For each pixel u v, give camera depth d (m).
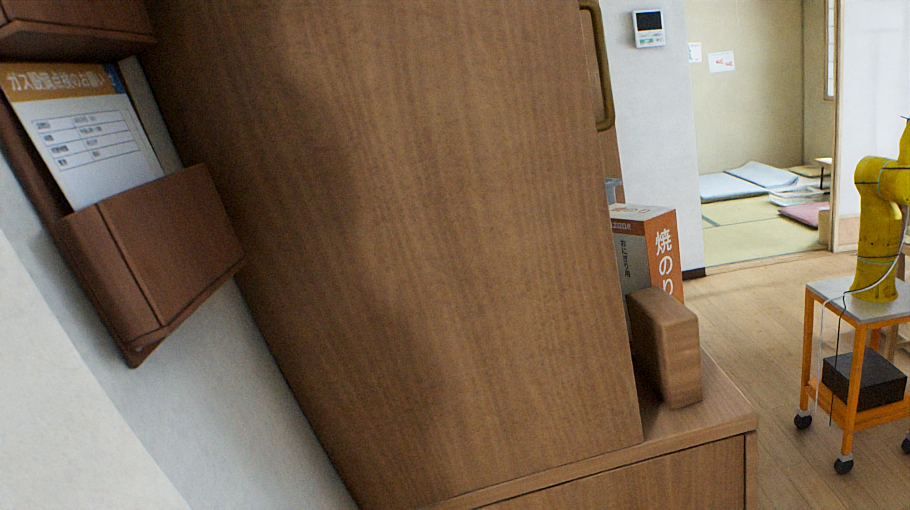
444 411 0.525
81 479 0.238
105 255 0.199
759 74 4.988
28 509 0.232
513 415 0.554
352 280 0.414
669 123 2.698
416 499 0.580
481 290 0.460
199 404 0.307
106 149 0.210
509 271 0.457
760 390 2.344
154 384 0.261
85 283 0.202
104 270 0.203
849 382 1.768
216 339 0.340
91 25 0.165
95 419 0.223
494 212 0.419
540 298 0.483
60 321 0.188
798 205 4.371
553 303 0.490
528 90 0.363
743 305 3.008
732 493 0.728
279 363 0.434
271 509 0.378
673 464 0.664
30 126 0.155
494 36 0.328
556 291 0.483
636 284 0.694
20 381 0.192
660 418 0.662
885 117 2.987
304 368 0.446
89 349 0.208
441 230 0.414
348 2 0.279
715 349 2.648
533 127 0.383
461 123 0.364
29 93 0.153
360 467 0.531
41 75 0.160
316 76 0.304
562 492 0.639
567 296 0.490
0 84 0.136
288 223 0.365
